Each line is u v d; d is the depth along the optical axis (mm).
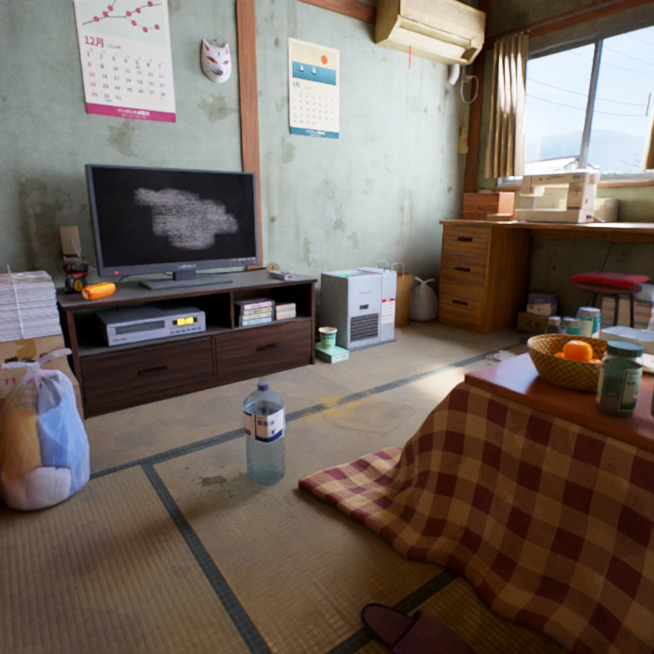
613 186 2620
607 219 2579
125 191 1836
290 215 2628
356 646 856
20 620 908
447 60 3022
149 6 1991
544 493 1010
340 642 864
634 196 2585
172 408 1858
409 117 3014
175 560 1063
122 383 1809
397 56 2853
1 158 1797
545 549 986
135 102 2034
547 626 875
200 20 2128
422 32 2756
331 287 2625
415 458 1278
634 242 2565
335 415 1796
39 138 1856
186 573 1025
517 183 3135
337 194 2795
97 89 1937
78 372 1704
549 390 1081
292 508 1247
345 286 2517
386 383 2127
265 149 2453
